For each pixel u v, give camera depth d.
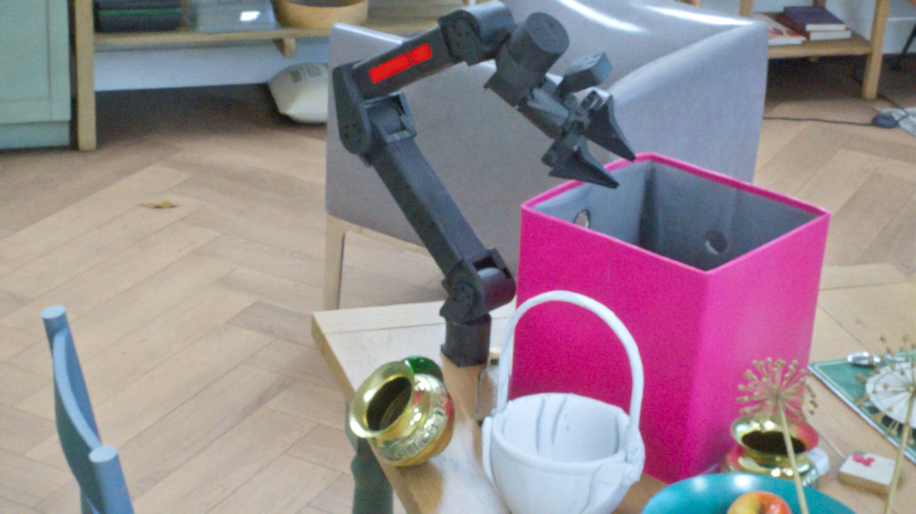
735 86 3.989
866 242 4.863
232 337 4.152
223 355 4.070
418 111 3.819
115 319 4.198
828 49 5.813
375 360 2.457
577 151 2.241
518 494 2.051
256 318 4.245
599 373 2.237
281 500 3.544
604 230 2.407
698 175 2.391
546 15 2.249
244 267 4.493
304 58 5.735
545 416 2.157
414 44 2.362
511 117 3.696
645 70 3.747
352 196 3.992
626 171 2.405
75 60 5.041
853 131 5.644
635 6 4.191
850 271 2.814
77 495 3.517
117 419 3.788
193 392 3.910
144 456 3.662
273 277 4.451
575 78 2.231
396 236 3.961
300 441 3.751
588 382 2.250
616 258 2.167
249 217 4.771
